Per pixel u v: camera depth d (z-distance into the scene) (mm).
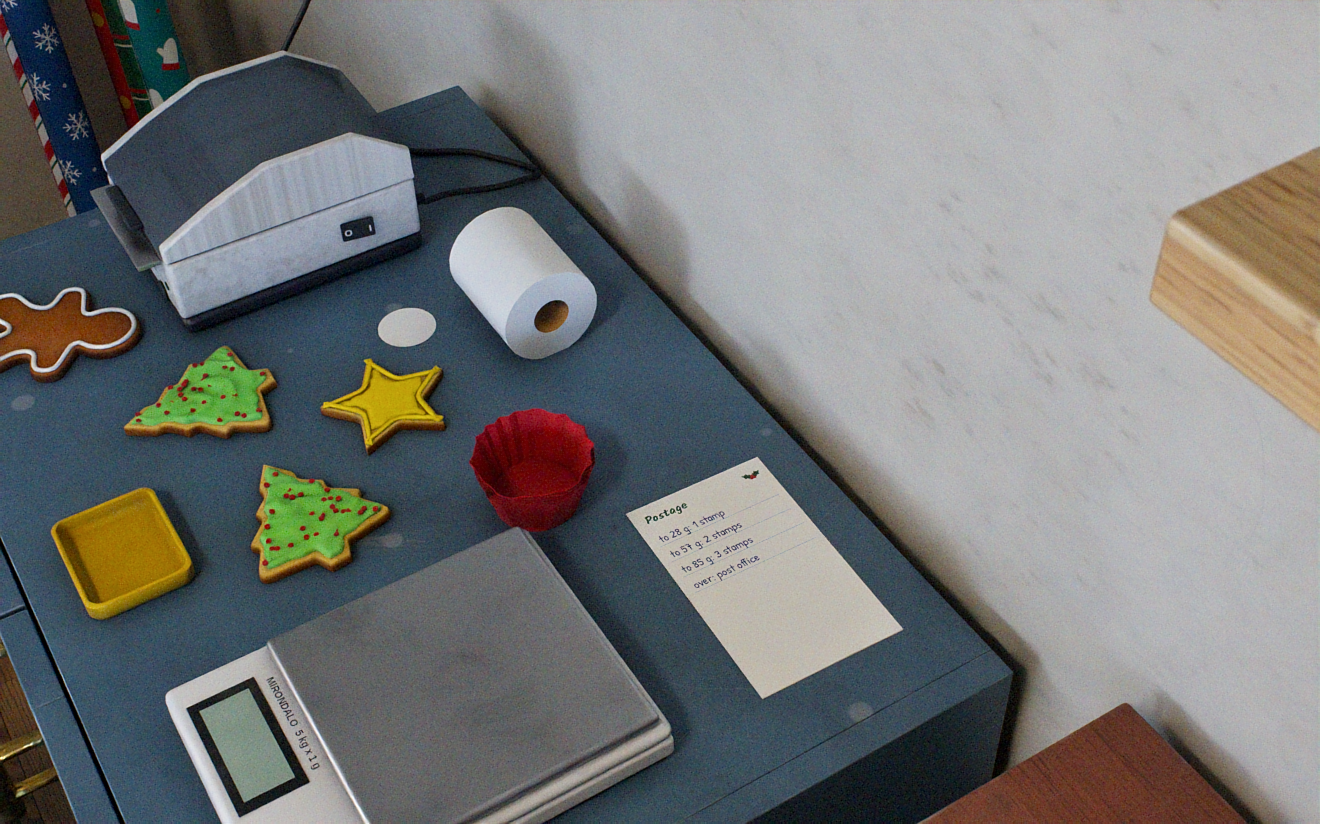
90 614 915
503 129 1296
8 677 1887
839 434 993
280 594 929
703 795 830
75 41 1870
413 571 938
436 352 1068
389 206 1102
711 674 882
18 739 940
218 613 921
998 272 783
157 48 1611
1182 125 639
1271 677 724
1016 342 793
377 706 830
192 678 890
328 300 1107
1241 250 296
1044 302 761
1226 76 610
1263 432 667
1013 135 733
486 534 956
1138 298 702
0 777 1047
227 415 1017
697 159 1017
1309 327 284
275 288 1095
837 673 880
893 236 853
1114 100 667
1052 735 910
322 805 800
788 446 1000
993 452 849
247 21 1885
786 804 829
